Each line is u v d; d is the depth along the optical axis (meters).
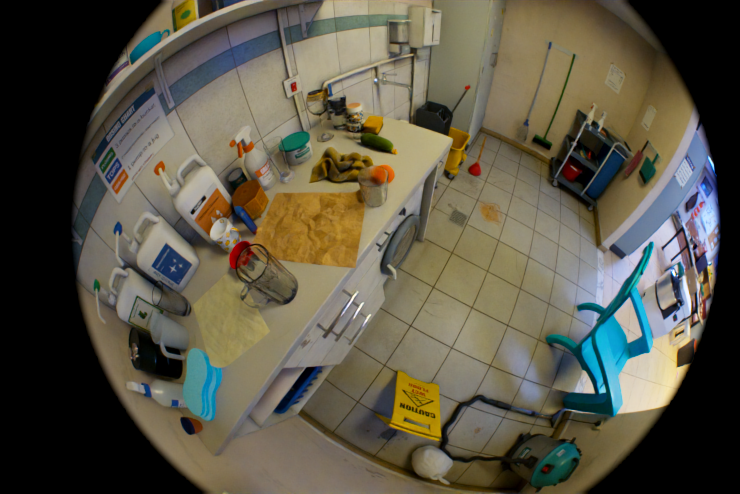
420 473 0.537
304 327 0.424
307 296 0.467
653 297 0.822
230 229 0.481
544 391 0.878
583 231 1.607
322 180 0.681
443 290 1.359
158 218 0.328
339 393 0.977
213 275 0.478
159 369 0.188
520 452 0.539
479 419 0.849
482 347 1.131
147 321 0.264
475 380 1.011
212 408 0.233
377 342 1.174
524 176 2.008
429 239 1.577
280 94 0.640
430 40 1.062
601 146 1.477
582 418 0.516
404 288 1.371
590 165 1.422
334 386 1.002
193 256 0.466
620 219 1.173
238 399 0.291
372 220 0.589
